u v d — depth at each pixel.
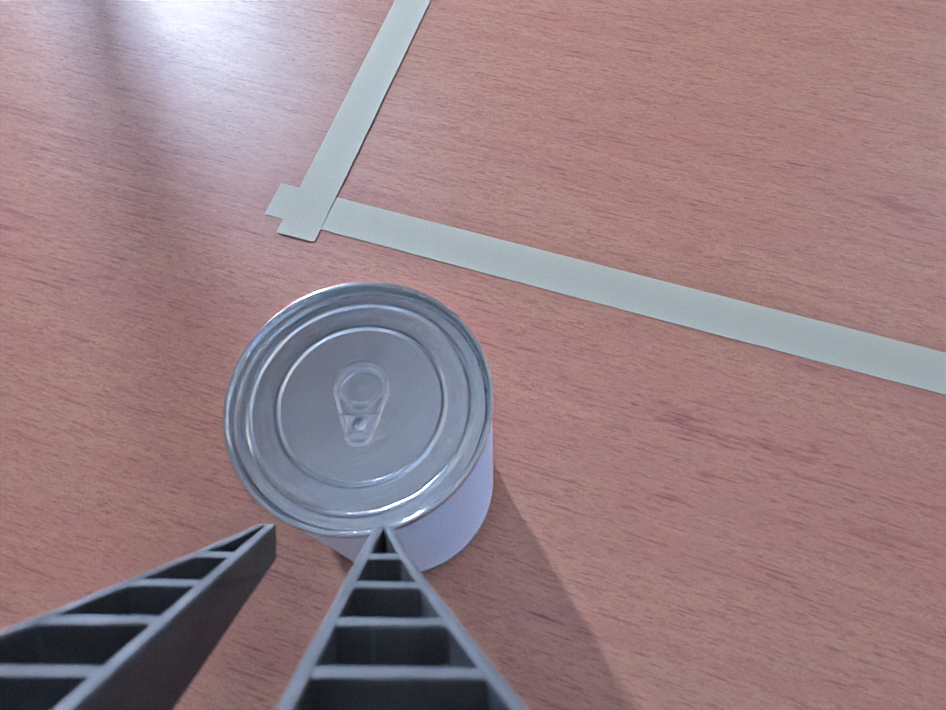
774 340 0.322
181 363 0.325
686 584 0.277
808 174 0.363
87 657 0.095
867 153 0.368
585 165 0.370
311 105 0.394
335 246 0.352
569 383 0.316
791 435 0.302
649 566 0.280
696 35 0.409
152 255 0.352
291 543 0.288
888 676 0.261
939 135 0.371
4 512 0.297
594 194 0.361
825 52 0.400
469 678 0.080
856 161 0.366
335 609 0.100
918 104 0.381
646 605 0.274
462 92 0.395
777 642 0.267
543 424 0.307
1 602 0.281
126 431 0.312
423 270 0.344
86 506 0.297
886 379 0.312
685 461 0.298
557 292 0.336
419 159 0.375
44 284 0.347
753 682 0.261
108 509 0.296
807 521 0.286
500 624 0.272
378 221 0.357
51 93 0.403
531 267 0.343
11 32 0.425
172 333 0.333
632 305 0.332
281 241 0.354
